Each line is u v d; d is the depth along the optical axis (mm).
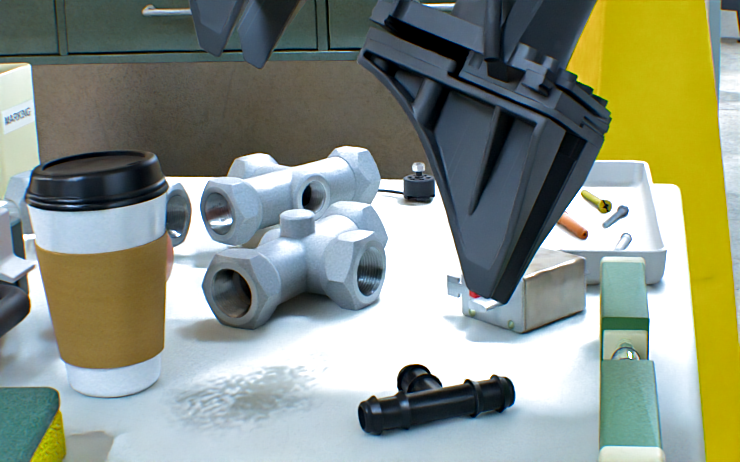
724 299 1699
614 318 552
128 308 576
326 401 582
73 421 568
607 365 499
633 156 1647
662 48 1630
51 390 525
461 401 549
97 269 564
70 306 573
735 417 1730
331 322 685
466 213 554
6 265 677
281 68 2817
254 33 723
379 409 537
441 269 768
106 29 2173
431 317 687
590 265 721
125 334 580
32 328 690
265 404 581
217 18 651
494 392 554
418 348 643
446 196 557
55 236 563
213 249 826
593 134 562
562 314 672
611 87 1628
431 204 916
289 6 720
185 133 2903
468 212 554
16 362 641
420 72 556
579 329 660
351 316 693
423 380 562
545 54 551
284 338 663
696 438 531
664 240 731
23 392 523
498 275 544
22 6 2193
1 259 677
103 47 2183
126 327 579
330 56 2107
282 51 2124
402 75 580
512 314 657
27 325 695
